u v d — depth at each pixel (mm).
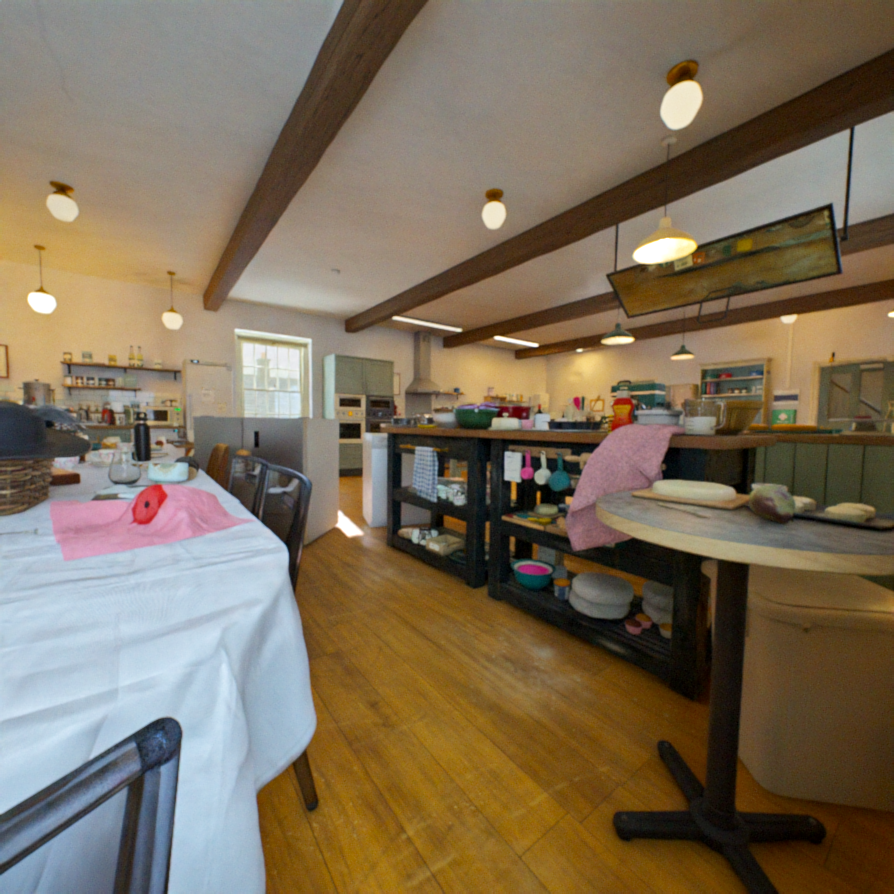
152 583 563
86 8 1924
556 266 4958
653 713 1374
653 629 1707
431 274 5281
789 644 1027
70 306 5393
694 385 7912
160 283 5774
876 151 2834
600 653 1735
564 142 2788
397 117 2581
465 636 1856
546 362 11296
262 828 967
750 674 1127
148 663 374
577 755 1194
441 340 9084
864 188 3270
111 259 4933
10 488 934
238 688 445
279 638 568
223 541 764
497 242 4329
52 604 495
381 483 3714
